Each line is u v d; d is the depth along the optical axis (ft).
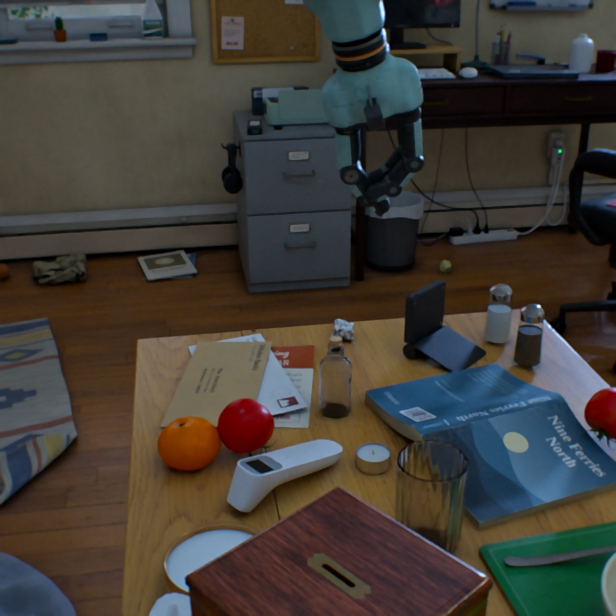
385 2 10.450
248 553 1.928
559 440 2.996
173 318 9.845
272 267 10.399
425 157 12.146
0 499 6.507
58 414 7.762
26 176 11.234
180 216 11.702
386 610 1.759
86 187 11.445
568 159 12.563
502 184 12.544
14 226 11.483
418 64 11.549
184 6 10.627
